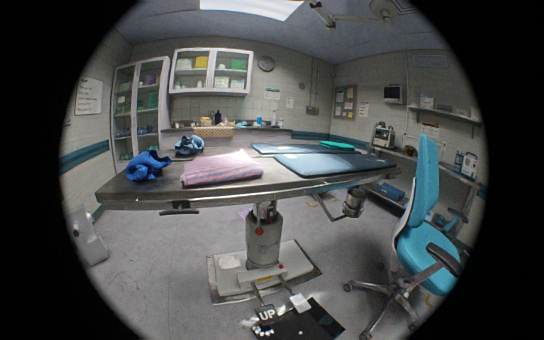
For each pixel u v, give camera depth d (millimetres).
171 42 1443
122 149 1377
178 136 1570
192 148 590
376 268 854
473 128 506
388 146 1615
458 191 788
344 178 505
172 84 1522
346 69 2383
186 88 1630
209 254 994
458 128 741
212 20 1254
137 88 1230
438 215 966
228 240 1184
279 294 734
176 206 271
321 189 423
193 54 1484
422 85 1110
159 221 1214
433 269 212
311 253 1102
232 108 2265
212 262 913
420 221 368
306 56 2402
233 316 546
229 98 2193
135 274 567
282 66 2321
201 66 1602
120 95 1128
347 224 1482
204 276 787
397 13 529
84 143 668
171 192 296
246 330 468
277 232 720
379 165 626
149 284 556
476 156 466
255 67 2166
